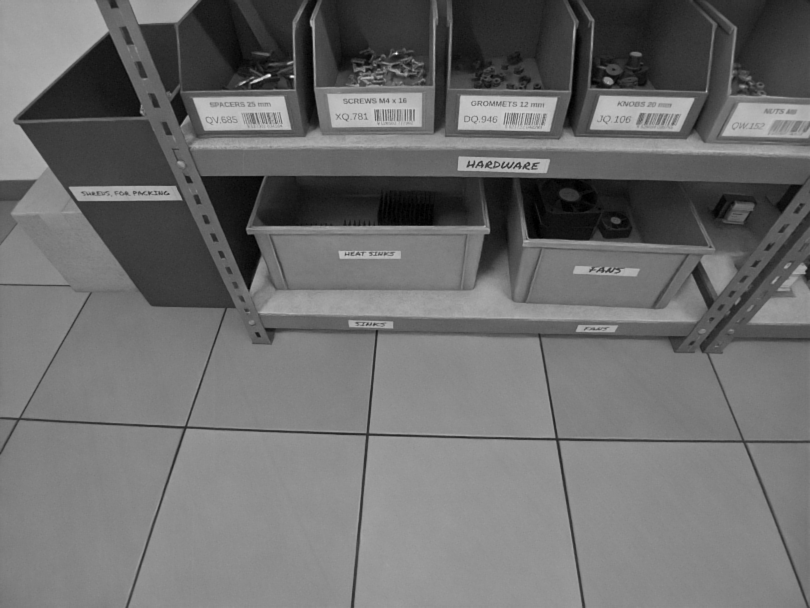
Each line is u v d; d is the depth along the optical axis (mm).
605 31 708
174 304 1014
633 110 566
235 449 819
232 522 742
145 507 757
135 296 1049
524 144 591
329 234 795
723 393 870
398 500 760
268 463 803
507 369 912
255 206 819
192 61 590
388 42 736
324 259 846
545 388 884
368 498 763
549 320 866
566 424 838
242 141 609
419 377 905
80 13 900
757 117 556
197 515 749
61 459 810
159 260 901
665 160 591
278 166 624
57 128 673
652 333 885
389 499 762
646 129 585
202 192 659
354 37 731
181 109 727
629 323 863
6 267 1118
